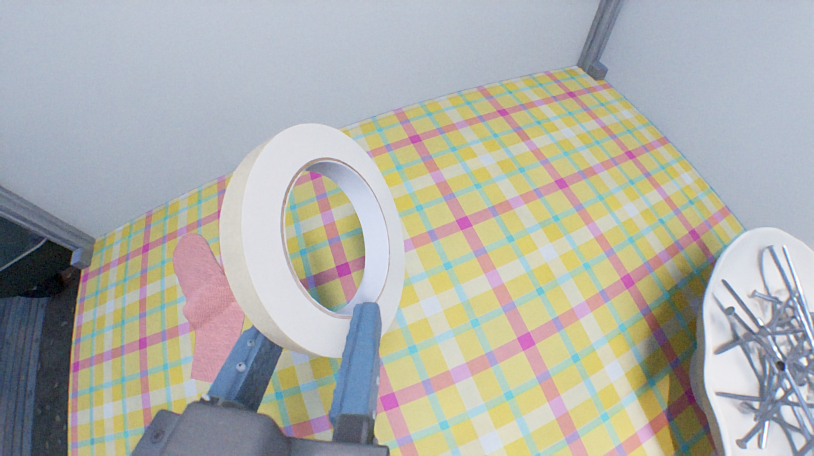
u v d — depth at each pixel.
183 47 0.266
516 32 0.416
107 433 0.262
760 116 0.254
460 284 0.333
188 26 0.251
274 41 0.311
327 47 0.345
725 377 0.179
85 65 0.222
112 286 0.368
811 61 0.179
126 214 0.413
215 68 0.305
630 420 0.239
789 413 0.151
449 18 0.365
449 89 0.482
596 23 0.426
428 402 0.276
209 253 0.376
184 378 0.298
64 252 0.788
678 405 0.235
